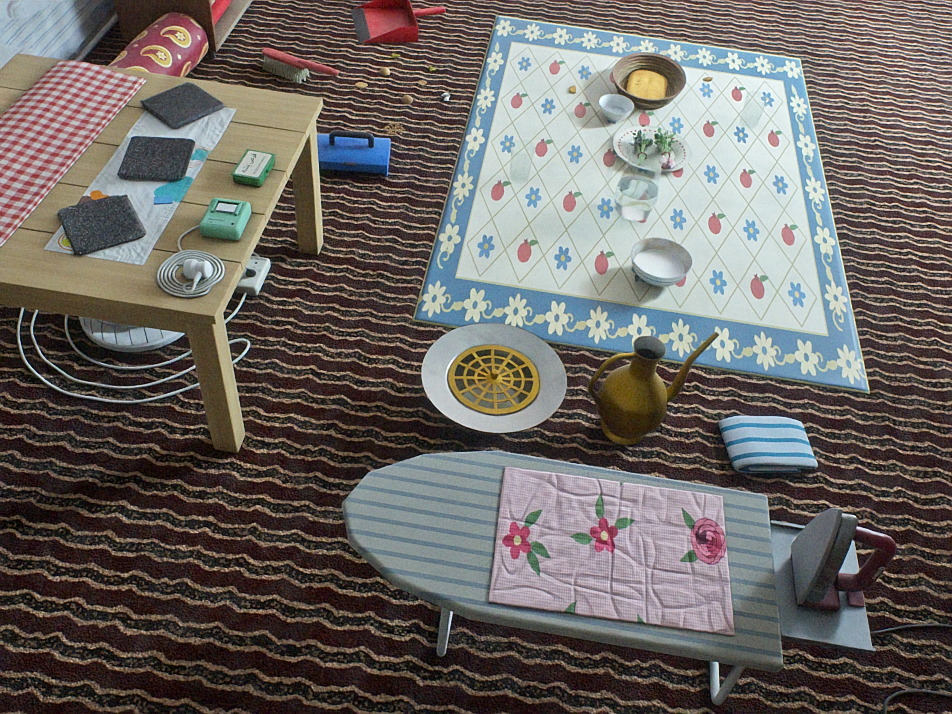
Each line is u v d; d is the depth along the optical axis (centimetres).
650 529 154.1
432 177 254.2
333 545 172.2
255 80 281.4
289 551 170.6
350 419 193.2
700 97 294.7
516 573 146.4
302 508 177.3
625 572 147.9
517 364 200.8
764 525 156.6
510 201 249.2
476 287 224.4
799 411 204.6
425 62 296.7
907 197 265.3
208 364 164.9
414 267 227.9
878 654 165.5
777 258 241.2
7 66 200.4
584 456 191.3
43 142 180.7
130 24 280.5
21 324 204.6
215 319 153.7
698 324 221.4
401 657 158.2
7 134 180.4
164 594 162.8
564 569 147.6
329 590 165.8
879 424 203.8
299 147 189.0
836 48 325.4
